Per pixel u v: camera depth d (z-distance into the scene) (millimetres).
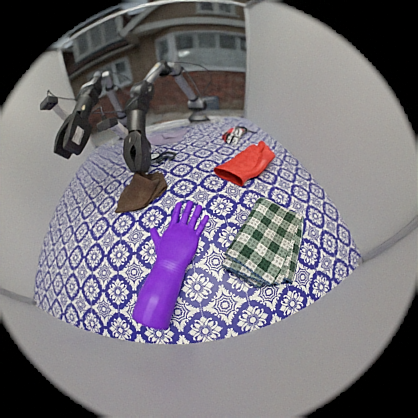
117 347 126
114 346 127
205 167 456
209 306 222
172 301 191
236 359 95
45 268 246
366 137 133
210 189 393
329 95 183
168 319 174
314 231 289
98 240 315
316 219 309
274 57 275
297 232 261
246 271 224
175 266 231
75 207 405
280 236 248
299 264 248
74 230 339
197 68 2141
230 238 302
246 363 80
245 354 102
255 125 721
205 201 368
